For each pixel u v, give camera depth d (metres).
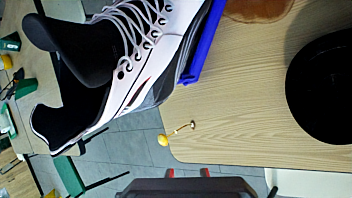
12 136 1.781
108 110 0.250
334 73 0.267
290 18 0.278
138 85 0.264
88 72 0.190
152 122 1.697
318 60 0.272
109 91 0.231
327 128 0.302
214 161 0.498
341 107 0.278
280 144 0.381
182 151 0.549
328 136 0.302
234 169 1.395
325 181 0.609
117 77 0.221
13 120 1.569
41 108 0.276
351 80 0.257
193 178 0.203
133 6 0.223
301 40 0.282
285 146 0.376
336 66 0.261
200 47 0.367
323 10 0.251
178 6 0.230
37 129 0.274
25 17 0.179
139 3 0.232
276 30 0.298
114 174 2.391
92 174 2.756
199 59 0.391
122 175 2.139
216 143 0.475
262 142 0.404
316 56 0.270
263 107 0.374
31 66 0.947
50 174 4.041
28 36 0.214
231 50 0.364
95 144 2.400
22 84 0.904
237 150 0.448
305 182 0.658
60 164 2.041
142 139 1.855
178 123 0.520
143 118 1.742
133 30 0.223
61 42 0.167
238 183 0.189
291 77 0.305
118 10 0.224
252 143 0.419
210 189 0.184
